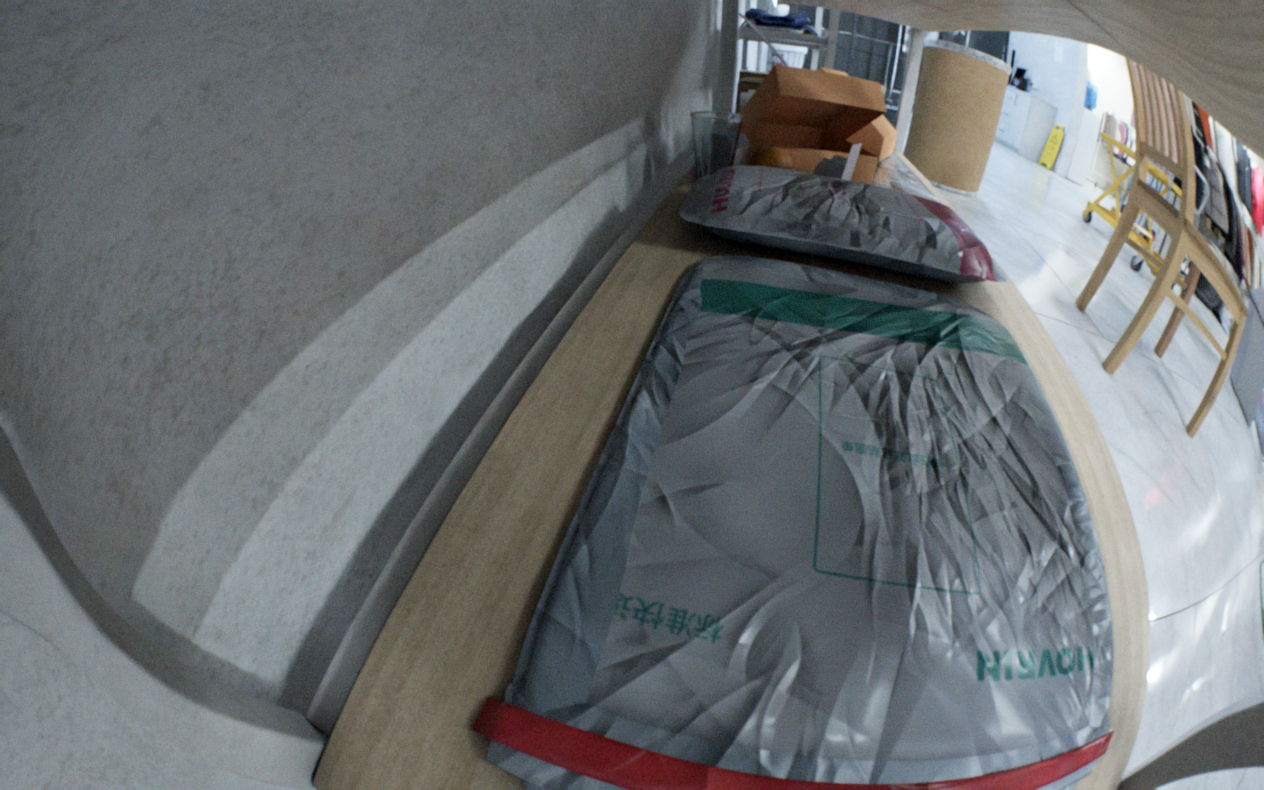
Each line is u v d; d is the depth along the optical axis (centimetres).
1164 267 42.8
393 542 31.2
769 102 64.5
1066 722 11.4
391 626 19.1
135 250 8.4
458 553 22.6
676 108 90.3
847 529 22.6
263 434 18.5
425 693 16.7
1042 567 19.1
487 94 30.5
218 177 12.2
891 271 47.3
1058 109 270.1
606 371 33.8
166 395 11.9
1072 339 72.8
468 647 18.7
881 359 33.5
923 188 77.7
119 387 8.7
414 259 28.5
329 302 21.9
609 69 51.4
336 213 20.7
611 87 53.8
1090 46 235.1
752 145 75.8
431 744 14.8
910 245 41.8
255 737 9.1
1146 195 48.1
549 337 39.7
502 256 40.1
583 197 54.8
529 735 15.0
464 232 33.5
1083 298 81.8
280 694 18.0
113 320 7.9
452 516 24.4
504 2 27.3
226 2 5.9
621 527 23.2
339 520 25.1
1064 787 7.8
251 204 14.8
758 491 24.7
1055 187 229.9
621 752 14.3
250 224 15.1
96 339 6.7
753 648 18.2
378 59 19.0
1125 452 48.4
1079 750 9.2
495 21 27.5
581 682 17.1
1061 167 295.0
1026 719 12.8
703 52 104.8
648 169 80.2
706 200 47.9
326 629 23.6
